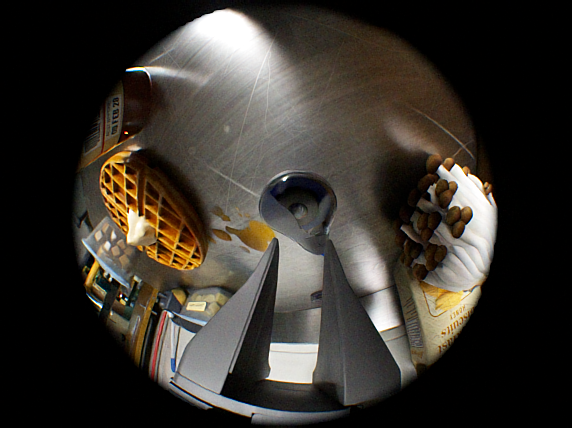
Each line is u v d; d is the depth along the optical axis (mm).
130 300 4672
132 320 699
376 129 70
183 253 143
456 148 59
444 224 55
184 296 279
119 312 3505
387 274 194
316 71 53
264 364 59
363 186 98
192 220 113
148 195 89
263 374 59
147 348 533
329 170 92
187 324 330
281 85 60
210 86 58
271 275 70
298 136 79
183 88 55
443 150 66
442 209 60
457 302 64
